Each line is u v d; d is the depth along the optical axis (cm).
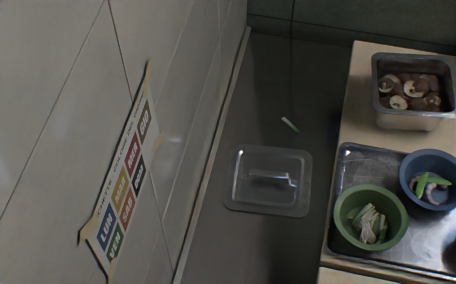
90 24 51.8
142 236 85.2
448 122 132.0
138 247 84.1
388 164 126.2
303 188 126.2
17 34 39.9
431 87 129.9
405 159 120.6
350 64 141.4
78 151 54.8
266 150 131.4
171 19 78.7
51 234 52.1
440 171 123.2
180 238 116.1
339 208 115.0
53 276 54.4
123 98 64.9
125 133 67.0
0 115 39.7
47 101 46.3
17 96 41.5
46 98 46.0
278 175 125.1
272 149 131.5
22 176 44.8
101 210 63.6
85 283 63.8
